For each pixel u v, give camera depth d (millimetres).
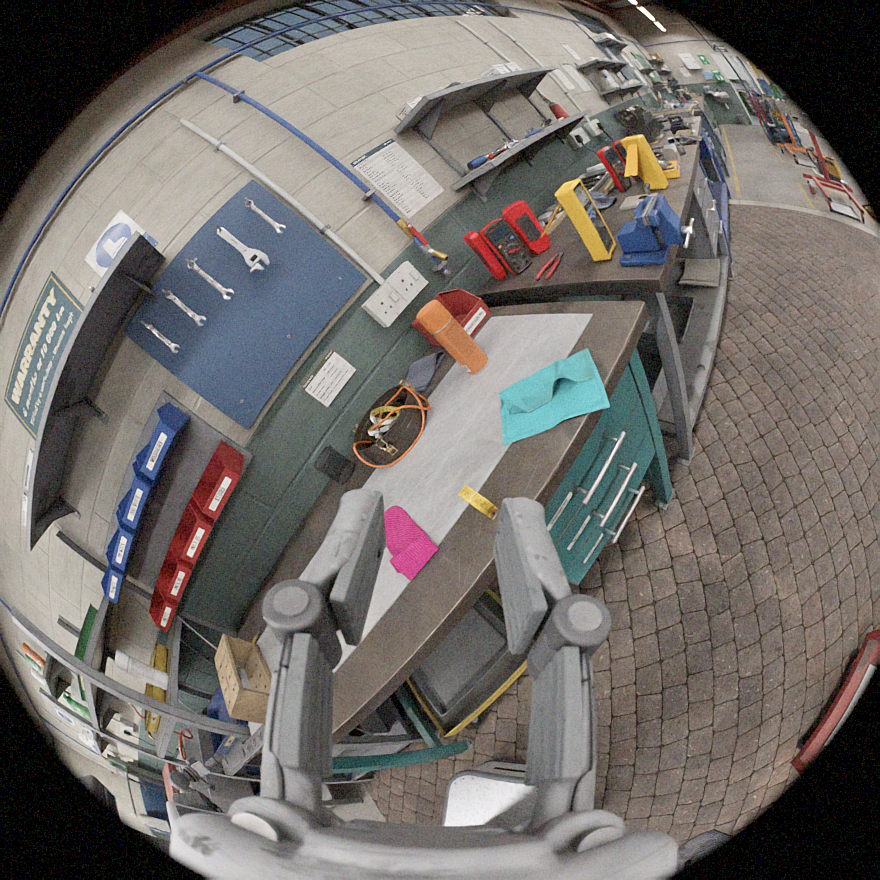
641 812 295
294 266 749
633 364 599
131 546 569
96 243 371
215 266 630
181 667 825
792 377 740
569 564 678
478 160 835
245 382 777
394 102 678
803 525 526
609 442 616
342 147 687
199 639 866
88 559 546
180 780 237
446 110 753
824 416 554
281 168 629
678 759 395
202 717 473
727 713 393
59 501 466
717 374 1088
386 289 894
